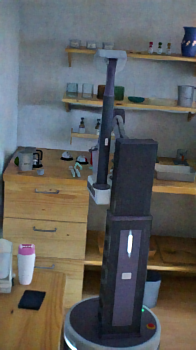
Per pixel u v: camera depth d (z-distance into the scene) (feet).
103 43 10.603
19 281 6.398
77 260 10.629
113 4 11.109
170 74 11.528
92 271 12.806
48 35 11.282
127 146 8.101
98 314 9.130
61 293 6.275
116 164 8.253
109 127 8.123
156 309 11.443
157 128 11.873
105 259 8.697
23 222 10.387
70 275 10.724
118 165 8.167
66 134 11.904
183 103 10.885
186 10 11.152
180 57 10.485
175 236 12.635
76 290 10.822
